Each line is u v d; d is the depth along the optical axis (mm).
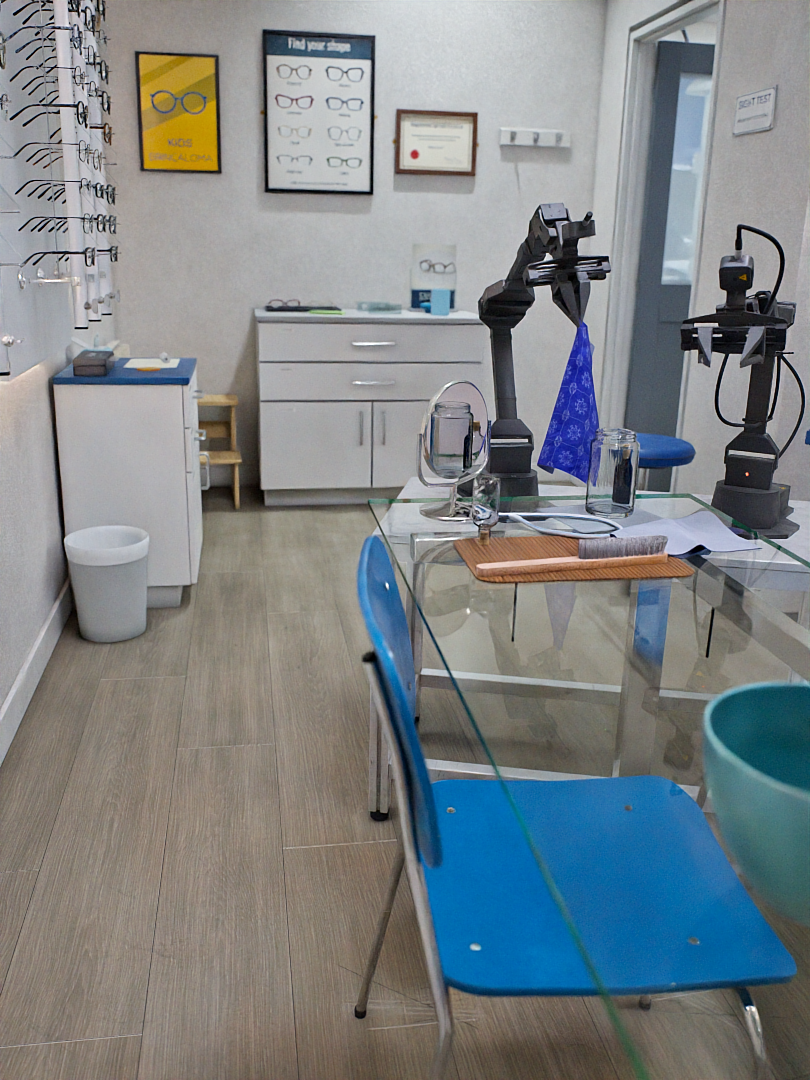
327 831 1984
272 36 4173
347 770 2216
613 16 4289
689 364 3681
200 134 4240
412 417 4316
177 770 2196
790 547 1815
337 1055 1432
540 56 4385
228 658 2791
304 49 4209
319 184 4386
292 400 4254
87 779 2149
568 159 4541
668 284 4392
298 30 4191
